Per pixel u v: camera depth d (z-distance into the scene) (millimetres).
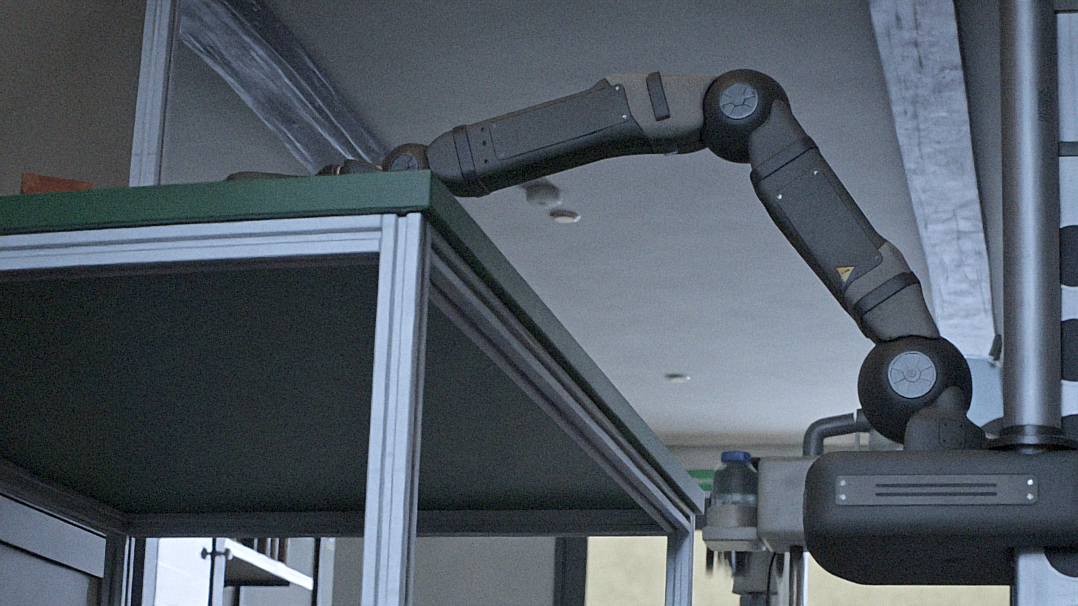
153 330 1965
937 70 5282
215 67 5443
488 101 5895
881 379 2068
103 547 3181
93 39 2875
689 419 9650
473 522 2812
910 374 2056
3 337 2004
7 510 2881
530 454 2451
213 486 2711
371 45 5521
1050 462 1865
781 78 5639
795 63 5532
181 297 1853
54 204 1663
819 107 5834
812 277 7422
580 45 5477
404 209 1597
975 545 1926
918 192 6189
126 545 2918
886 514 1893
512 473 2562
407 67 5666
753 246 7105
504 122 2209
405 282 1595
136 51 3013
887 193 6513
